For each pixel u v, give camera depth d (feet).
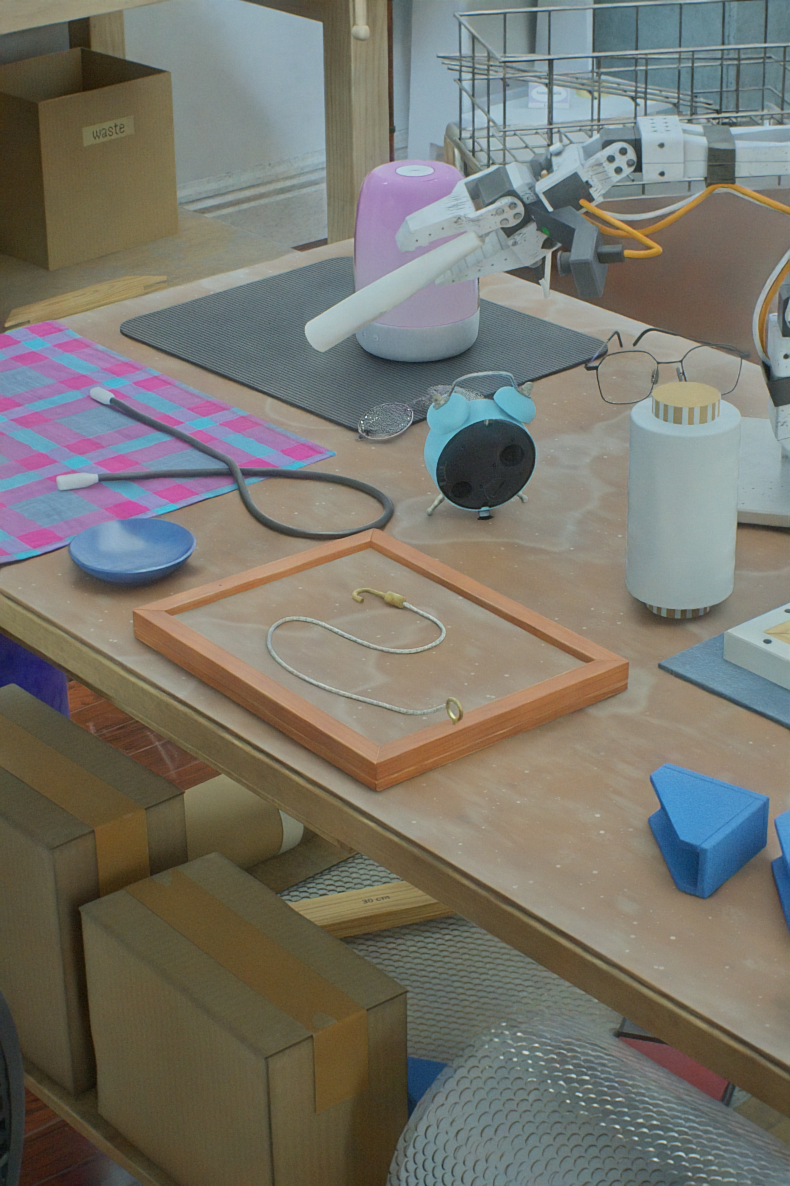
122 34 14.031
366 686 5.219
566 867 4.684
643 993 4.359
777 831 4.589
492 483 6.023
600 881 4.640
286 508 6.127
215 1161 6.269
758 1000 4.299
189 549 5.818
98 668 5.494
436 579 5.646
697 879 4.611
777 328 6.010
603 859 4.707
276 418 6.635
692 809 4.655
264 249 13.423
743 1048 4.202
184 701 5.274
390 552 5.758
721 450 5.382
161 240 13.582
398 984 6.144
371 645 5.366
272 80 15.258
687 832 4.584
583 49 16.016
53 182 12.994
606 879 4.646
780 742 5.088
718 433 5.360
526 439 5.983
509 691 5.193
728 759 5.031
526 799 4.904
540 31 16.230
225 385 6.847
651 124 5.815
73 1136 7.945
